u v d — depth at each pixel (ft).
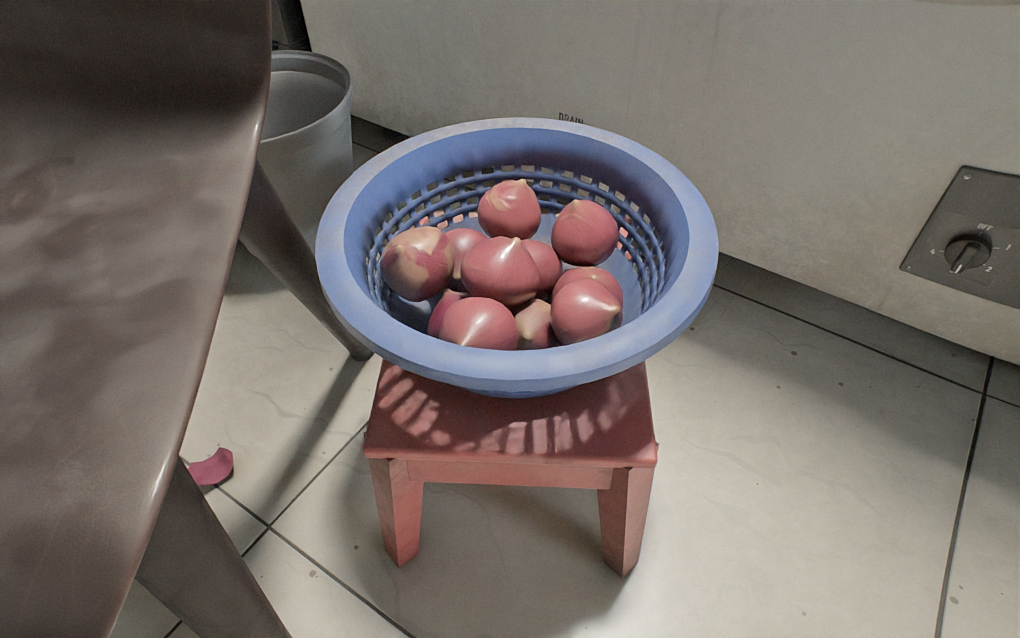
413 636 1.995
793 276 2.591
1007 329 2.224
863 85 1.986
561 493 2.293
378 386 1.777
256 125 1.395
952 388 2.538
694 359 2.676
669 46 2.273
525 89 2.762
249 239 1.663
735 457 2.368
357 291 1.511
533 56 2.630
